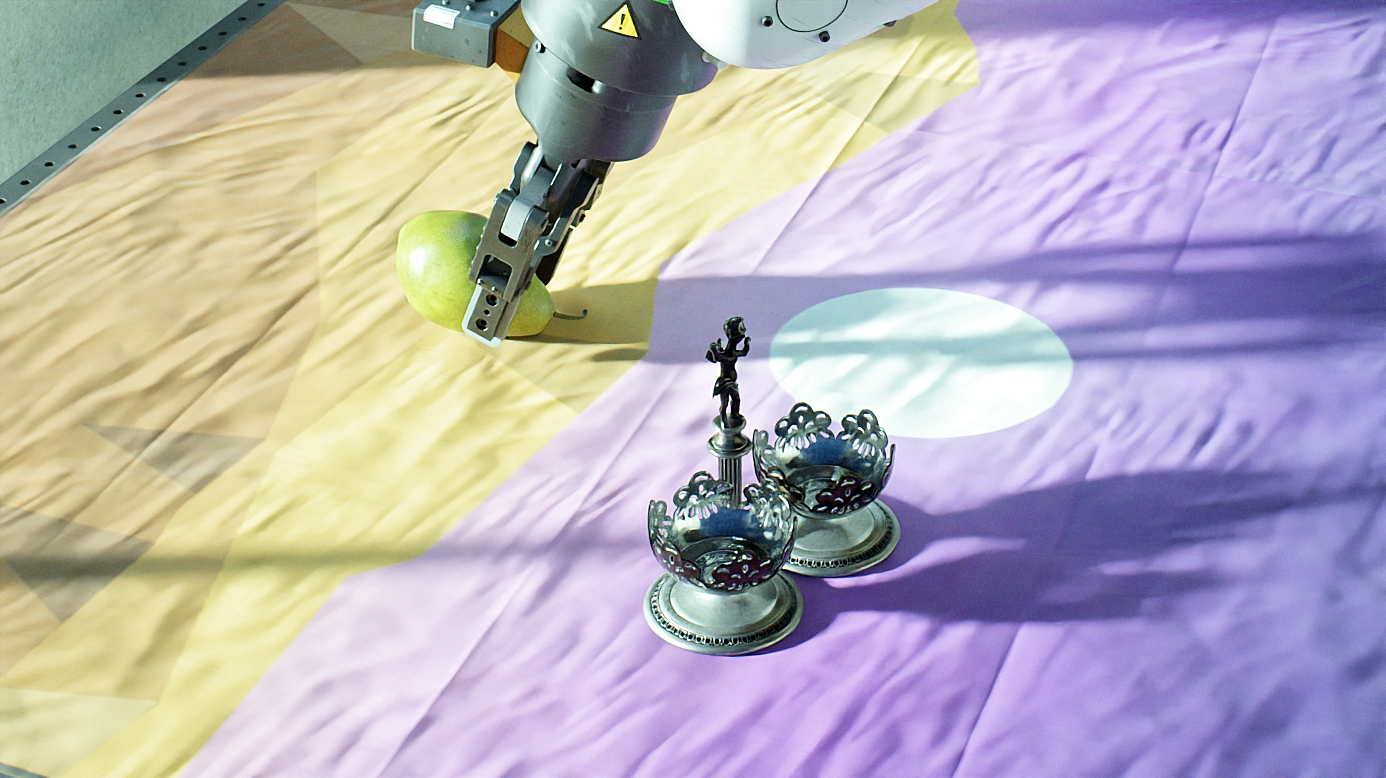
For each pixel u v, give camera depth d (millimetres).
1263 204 1400
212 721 982
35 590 1061
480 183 1426
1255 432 1184
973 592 1069
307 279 1322
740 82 1552
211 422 1191
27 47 1639
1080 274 1328
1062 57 1585
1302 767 956
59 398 1208
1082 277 1325
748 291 1313
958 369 1240
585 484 1146
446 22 1193
